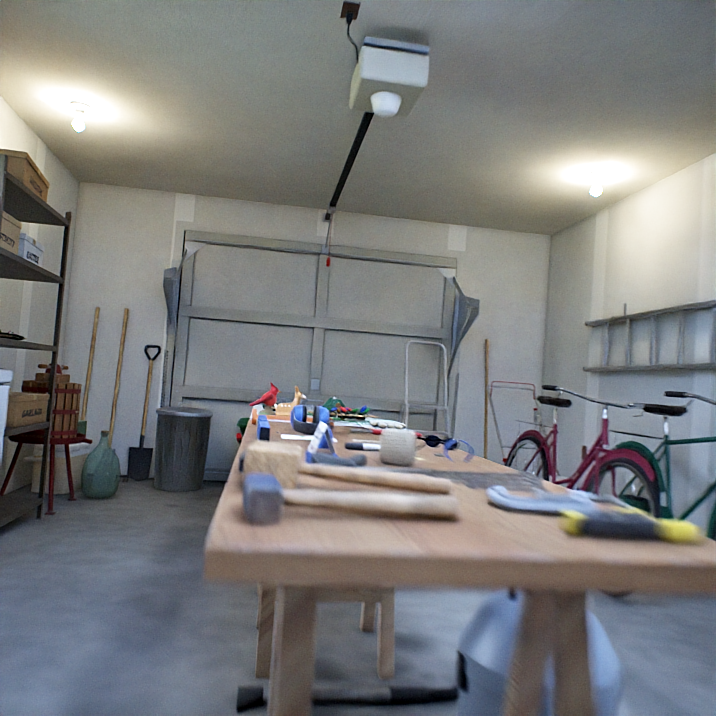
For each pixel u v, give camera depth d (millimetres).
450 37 2687
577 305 5187
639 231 4389
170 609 2339
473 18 2540
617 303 4593
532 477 1141
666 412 3355
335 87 3215
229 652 2011
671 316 3966
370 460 1314
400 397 5513
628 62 2781
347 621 2348
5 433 2958
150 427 5196
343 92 3264
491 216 5322
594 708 817
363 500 725
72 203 5040
